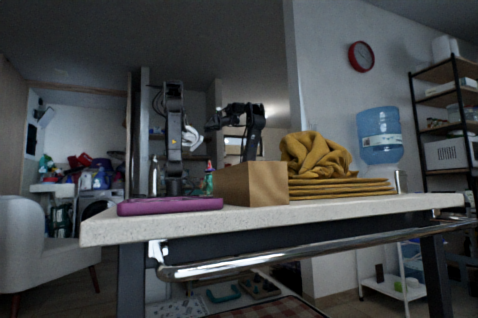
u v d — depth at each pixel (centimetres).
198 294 104.5
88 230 24.2
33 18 211.7
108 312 154.1
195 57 283.2
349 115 180.5
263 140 610.2
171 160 96.7
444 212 193.6
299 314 78.1
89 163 401.1
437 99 206.3
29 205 139.2
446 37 196.6
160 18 217.4
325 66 177.5
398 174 58.6
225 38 249.6
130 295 27.8
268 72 326.5
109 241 24.8
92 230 24.3
